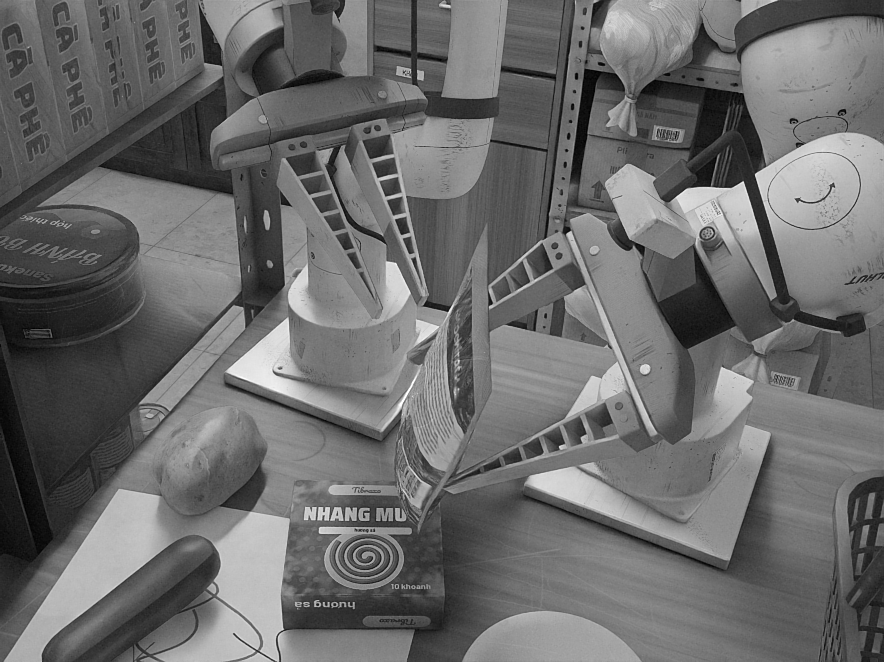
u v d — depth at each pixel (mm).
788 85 501
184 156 3405
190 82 1000
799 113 508
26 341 1056
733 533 847
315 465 917
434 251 2751
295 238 3245
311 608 744
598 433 518
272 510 866
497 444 953
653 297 511
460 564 824
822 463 950
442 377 517
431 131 851
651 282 502
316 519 799
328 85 601
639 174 444
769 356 2463
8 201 769
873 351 2844
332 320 960
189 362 2656
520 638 582
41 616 760
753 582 821
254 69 609
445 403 507
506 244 2660
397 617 753
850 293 487
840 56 489
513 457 536
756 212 445
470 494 894
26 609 766
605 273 530
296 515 802
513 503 886
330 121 595
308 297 984
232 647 744
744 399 884
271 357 1029
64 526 840
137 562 809
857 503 906
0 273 1038
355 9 3325
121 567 804
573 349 1091
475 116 835
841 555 570
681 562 836
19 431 768
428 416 526
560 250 554
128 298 1099
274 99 587
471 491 897
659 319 504
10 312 1036
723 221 485
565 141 2364
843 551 572
